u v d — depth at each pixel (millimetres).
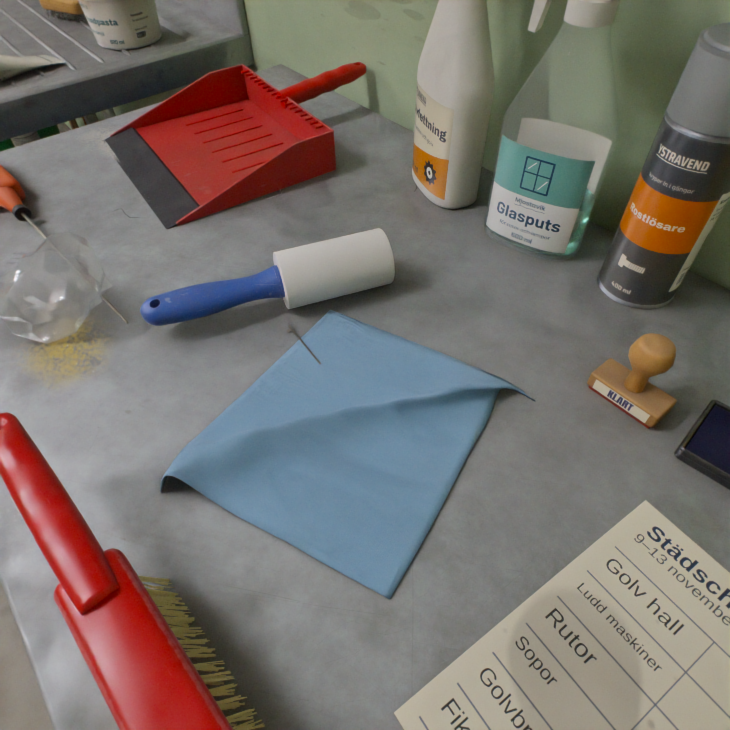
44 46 903
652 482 366
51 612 320
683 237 419
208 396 424
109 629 255
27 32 948
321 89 693
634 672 292
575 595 318
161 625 259
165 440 398
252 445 375
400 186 621
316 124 638
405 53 663
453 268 521
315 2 746
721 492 360
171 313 444
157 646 250
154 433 402
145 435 401
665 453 381
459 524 349
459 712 281
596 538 341
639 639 302
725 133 358
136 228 577
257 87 736
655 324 465
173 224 578
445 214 582
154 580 317
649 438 389
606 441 388
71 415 415
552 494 362
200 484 361
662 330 460
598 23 388
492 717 280
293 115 680
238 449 370
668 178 395
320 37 774
